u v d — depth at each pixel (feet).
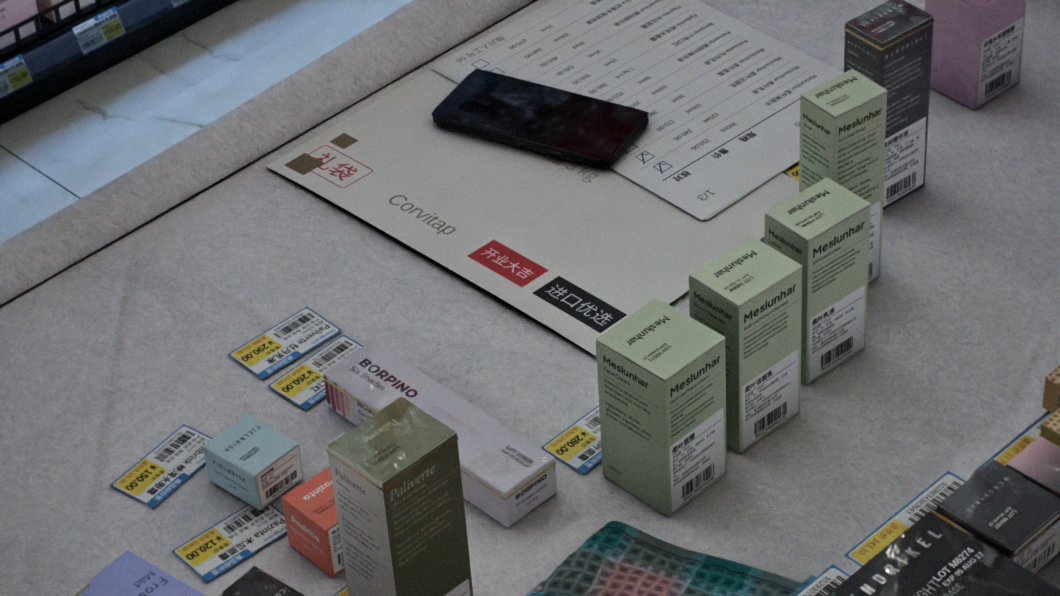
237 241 5.931
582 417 5.362
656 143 6.121
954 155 6.036
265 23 11.334
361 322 5.667
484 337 5.599
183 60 11.132
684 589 4.924
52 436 5.420
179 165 6.078
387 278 5.787
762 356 5.138
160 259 5.893
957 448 5.228
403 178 6.070
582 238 5.845
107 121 10.789
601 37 6.513
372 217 5.944
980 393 5.358
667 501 5.083
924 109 5.793
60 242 5.887
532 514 5.147
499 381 5.479
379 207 5.976
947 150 6.055
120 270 5.868
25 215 10.286
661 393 4.909
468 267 5.771
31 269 5.837
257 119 6.205
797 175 6.001
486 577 5.013
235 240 5.934
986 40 6.066
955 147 6.062
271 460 5.165
